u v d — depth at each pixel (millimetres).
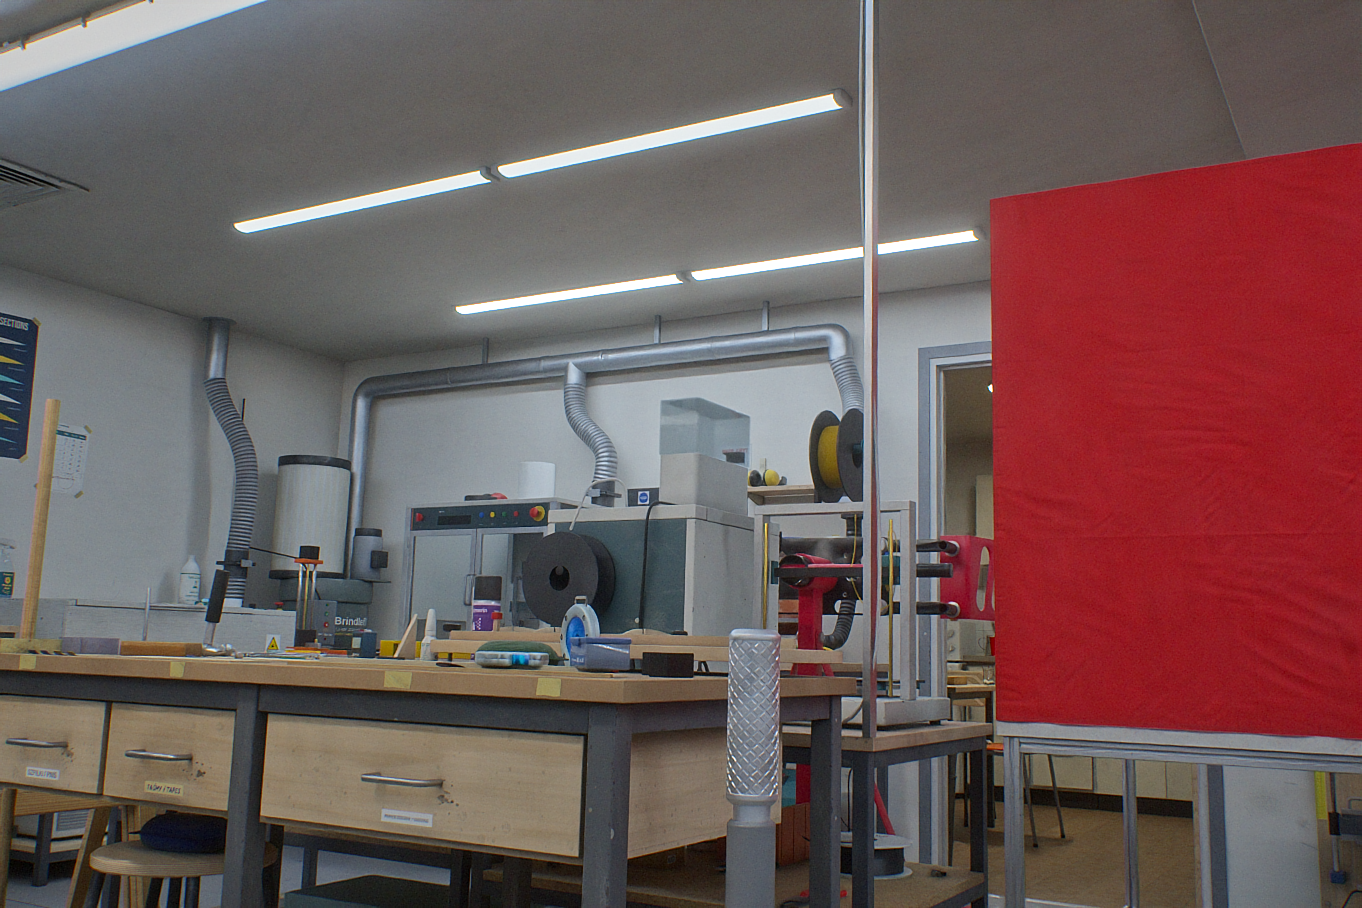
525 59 3224
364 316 5817
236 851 1791
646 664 1789
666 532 2610
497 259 4901
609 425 5826
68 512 5339
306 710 1770
